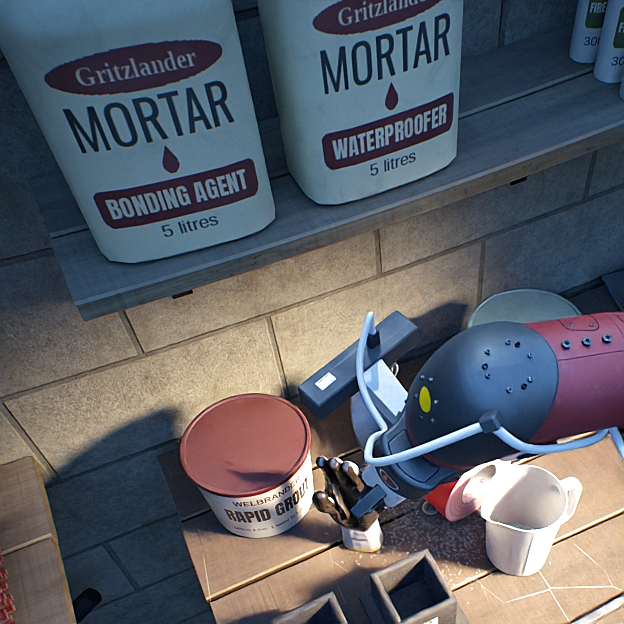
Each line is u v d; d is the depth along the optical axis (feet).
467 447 1.641
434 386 1.623
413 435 1.815
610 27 3.079
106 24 2.090
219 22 2.201
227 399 3.779
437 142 2.801
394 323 2.222
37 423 3.832
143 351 3.779
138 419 4.100
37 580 3.501
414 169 2.829
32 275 3.255
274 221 2.777
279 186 2.904
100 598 4.631
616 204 4.582
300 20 2.312
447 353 1.610
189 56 2.209
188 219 2.562
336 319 4.204
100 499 4.438
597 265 4.930
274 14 2.371
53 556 3.573
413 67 2.543
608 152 4.240
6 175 2.938
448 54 2.586
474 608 3.569
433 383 1.628
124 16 2.094
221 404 3.768
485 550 3.756
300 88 2.470
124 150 2.326
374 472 2.247
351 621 3.528
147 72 2.198
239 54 2.304
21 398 3.683
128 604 5.369
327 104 2.501
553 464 4.064
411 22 2.438
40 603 3.431
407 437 1.912
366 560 3.749
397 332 2.206
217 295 3.724
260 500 3.519
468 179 2.896
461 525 3.850
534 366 1.566
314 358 4.355
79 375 3.723
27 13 2.040
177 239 2.602
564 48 3.402
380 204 2.817
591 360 1.622
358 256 3.943
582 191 4.365
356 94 2.513
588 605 3.563
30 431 3.851
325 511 3.372
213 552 3.809
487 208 4.117
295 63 2.416
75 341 3.573
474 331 1.609
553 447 1.673
